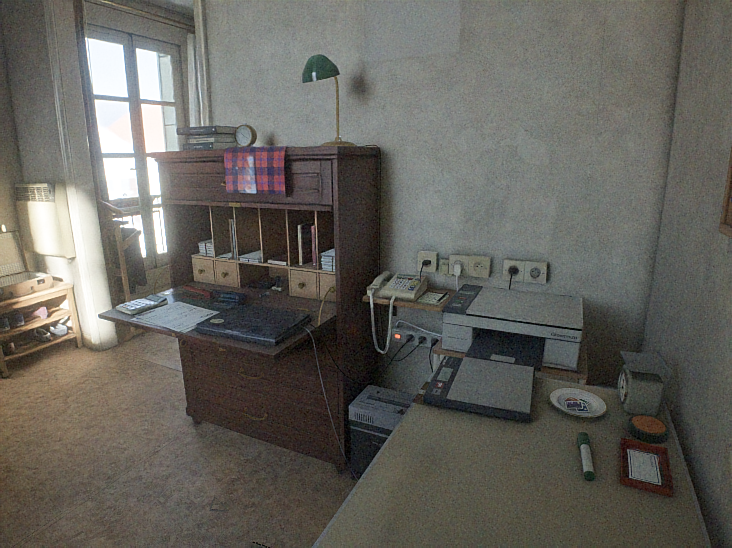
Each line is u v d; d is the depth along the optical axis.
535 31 1.534
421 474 0.847
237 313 1.640
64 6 2.646
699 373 0.916
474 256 1.800
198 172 1.863
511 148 1.663
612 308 1.634
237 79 2.122
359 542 0.693
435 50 1.698
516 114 1.627
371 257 1.925
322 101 1.955
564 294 1.700
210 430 2.236
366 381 2.009
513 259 1.742
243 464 1.983
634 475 0.802
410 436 0.967
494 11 1.576
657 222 1.506
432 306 1.686
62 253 2.944
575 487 0.799
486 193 1.742
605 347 1.676
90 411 2.388
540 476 0.832
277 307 1.811
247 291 2.030
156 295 1.888
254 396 2.025
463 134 1.728
